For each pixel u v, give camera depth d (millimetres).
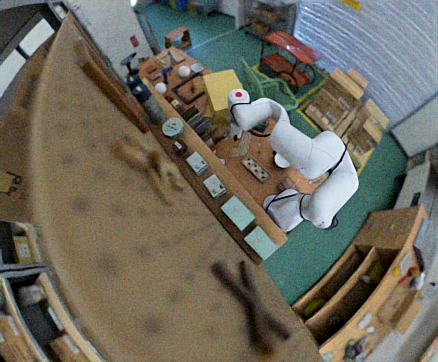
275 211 540
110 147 109
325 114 1819
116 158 112
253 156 1002
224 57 2421
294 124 1986
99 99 160
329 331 889
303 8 1535
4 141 81
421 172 1074
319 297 1321
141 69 1328
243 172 979
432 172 916
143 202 107
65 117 65
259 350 57
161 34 2887
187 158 527
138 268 54
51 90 58
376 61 1277
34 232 754
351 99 1341
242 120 484
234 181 521
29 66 111
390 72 1187
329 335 874
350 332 591
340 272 1319
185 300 61
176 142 514
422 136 1229
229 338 56
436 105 779
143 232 79
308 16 1602
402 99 1244
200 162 520
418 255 630
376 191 1655
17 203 140
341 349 547
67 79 88
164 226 111
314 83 2171
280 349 75
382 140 1840
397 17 558
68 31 154
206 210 414
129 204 86
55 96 61
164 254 81
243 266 219
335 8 1165
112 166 96
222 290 105
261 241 433
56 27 189
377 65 1306
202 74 1200
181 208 197
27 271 483
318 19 1522
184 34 2421
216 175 530
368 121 1428
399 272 658
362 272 1031
